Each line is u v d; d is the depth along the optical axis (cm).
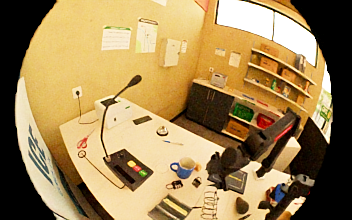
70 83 64.9
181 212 32.0
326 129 85.8
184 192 46.2
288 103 164.0
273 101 185.2
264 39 153.3
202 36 222.0
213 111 225.6
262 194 41.4
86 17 50.6
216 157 43.5
